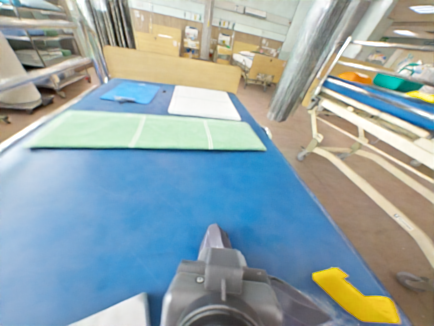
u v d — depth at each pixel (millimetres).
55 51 2045
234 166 459
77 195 301
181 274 133
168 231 277
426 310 848
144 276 223
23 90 1579
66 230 252
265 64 3563
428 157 806
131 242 254
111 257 234
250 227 310
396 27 5277
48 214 266
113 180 342
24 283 195
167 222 289
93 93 696
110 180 341
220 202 345
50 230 248
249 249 277
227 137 558
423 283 844
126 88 800
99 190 317
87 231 256
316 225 346
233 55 4933
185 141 491
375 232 1220
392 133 955
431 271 1037
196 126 583
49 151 375
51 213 268
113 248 243
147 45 2977
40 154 364
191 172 406
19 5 1498
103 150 410
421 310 845
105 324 169
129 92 763
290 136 2353
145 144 444
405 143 896
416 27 4779
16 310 176
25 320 172
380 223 1303
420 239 875
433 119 752
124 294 204
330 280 229
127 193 323
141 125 523
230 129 612
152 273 227
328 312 227
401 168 2178
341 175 1769
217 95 957
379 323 227
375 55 7104
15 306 179
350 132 2989
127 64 950
